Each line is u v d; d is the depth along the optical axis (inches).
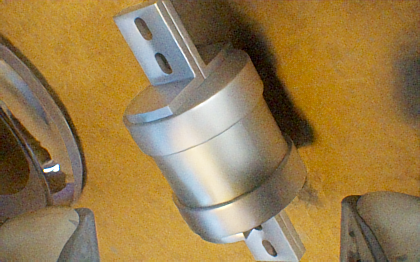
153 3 4.79
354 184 5.84
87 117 7.26
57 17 6.47
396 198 3.70
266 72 5.55
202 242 7.65
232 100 4.84
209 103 4.75
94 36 6.37
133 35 5.09
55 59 6.91
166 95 4.96
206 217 5.20
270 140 5.17
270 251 5.94
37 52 6.99
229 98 4.82
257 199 5.09
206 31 5.60
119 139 7.22
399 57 4.81
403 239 3.31
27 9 6.63
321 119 5.57
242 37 5.45
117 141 7.26
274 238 5.73
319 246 6.62
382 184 5.67
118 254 8.87
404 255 3.17
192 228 5.47
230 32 5.48
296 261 5.77
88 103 7.09
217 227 5.22
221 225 5.19
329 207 6.19
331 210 6.20
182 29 4.96
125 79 6.53
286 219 5.68
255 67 5.58
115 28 6.15
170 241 7.99
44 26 6.66
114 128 7.14
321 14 4.92
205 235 5.36
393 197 3.71
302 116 5.65
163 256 8.30
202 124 4.79
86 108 7.17
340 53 5.05
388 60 4.87
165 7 4.85
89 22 6.28
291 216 6.55
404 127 5.18
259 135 5.08
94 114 7.16
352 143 5.56
